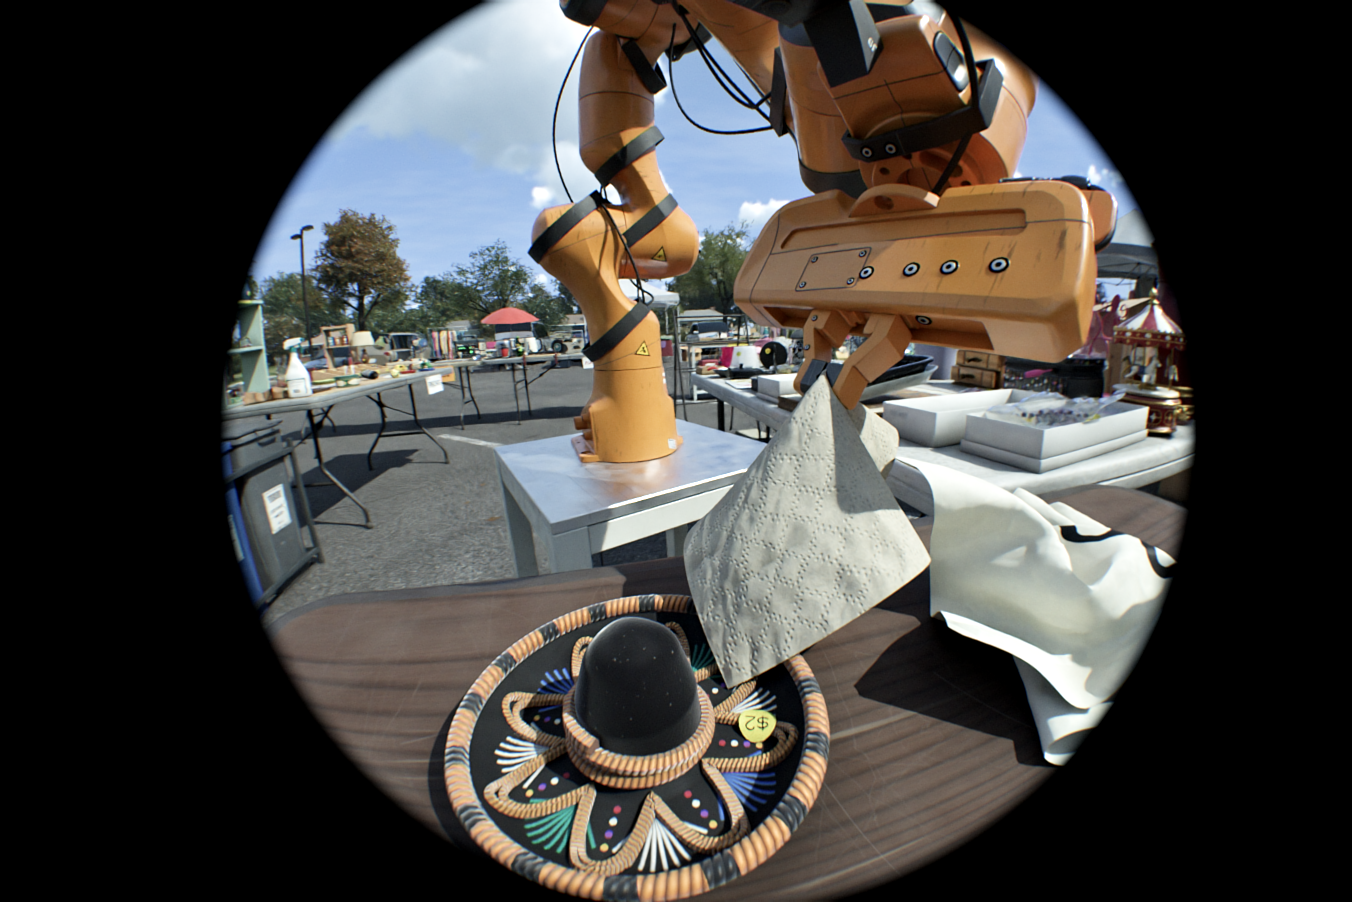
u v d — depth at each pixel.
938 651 0.201
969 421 0.518
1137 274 7.201
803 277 0.239
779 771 0.139
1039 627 0.194
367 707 0.168
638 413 0.642
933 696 0.174
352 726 0.155
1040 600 0.185
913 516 2.011
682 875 0.093
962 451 0.530
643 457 0.646
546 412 5.363
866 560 0.174
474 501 2.416
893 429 0.247
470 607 0.251
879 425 0.238
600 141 0.537
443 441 3.978
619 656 0.139
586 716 0.138
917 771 0.140
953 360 1.244
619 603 0.217
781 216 0.269
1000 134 0.186
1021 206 0.161
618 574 0.287
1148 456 0.478
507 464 0.657
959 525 0.216
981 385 1.024
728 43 0.368
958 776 0.134
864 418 0.232
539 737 0.154
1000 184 0.172
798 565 0.181
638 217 0.589
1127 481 0.472
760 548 0.189
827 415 0.198
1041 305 0.142
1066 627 0.181
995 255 0.162
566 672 0.193
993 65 0.173
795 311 0.266
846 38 0.160
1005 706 0.162
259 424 1.413
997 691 0.171
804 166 0.348
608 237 0.577
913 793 0.131
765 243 0.275
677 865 0.108
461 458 3.350
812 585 0.176
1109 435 0.488
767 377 1.041
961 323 0.185
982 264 0.165
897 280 0.192
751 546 0.192
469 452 3.530
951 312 0.170
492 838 0.099
